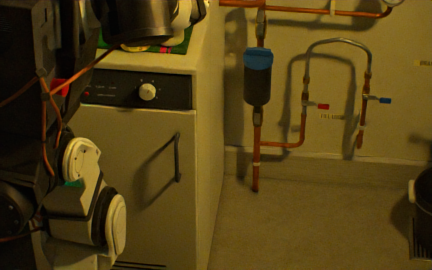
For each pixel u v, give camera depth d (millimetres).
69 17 1687
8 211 1786
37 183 1802
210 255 2985
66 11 1683
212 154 2828
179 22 1870
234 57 2988
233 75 3031
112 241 2255
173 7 1773
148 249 2666
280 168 3223
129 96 2345
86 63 1816
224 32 2895
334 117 3080
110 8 1696
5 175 1799
